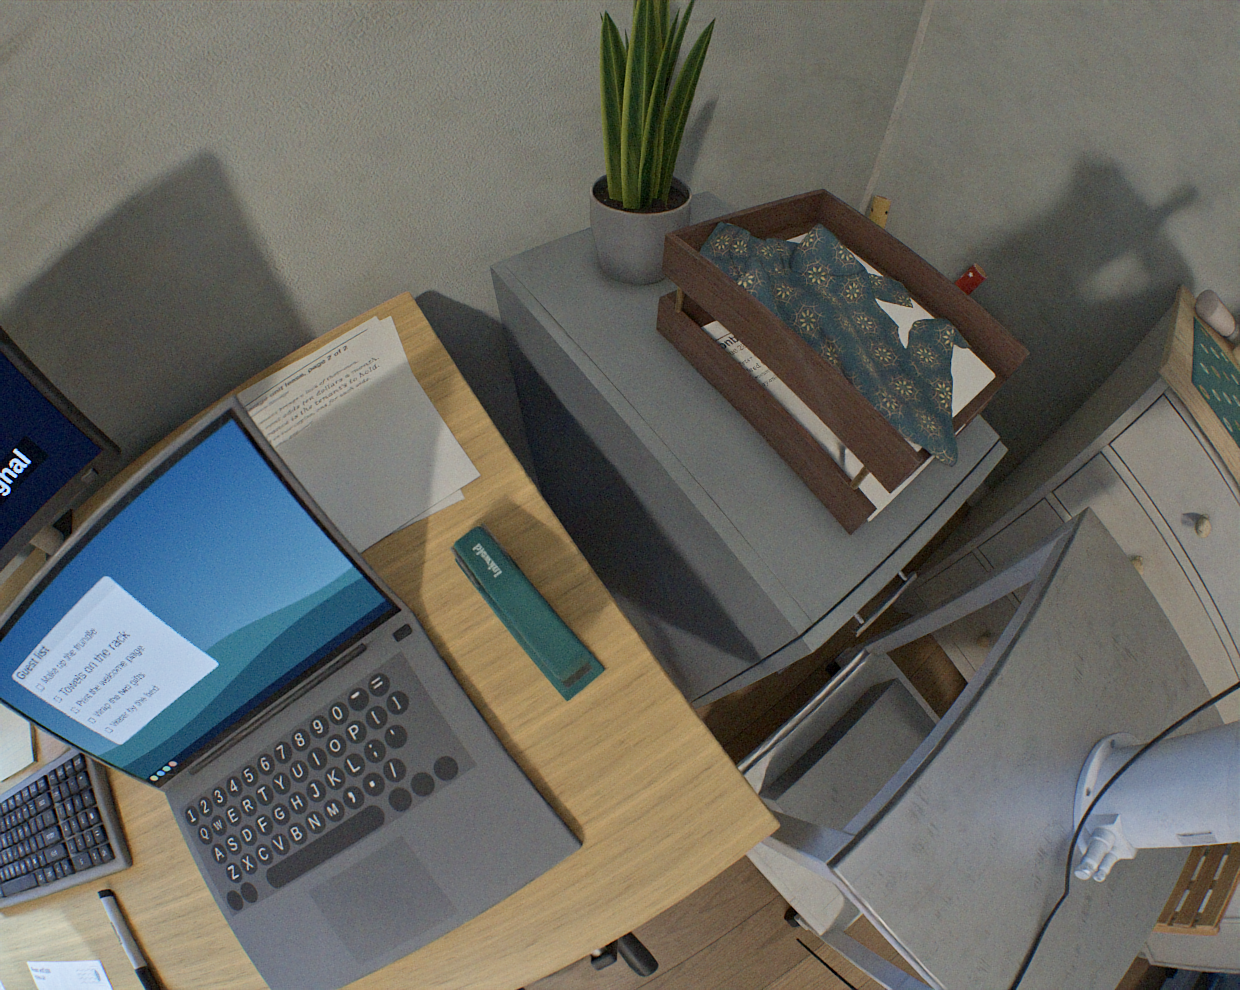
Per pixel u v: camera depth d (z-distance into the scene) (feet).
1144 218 1.639
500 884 0.915
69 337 1.060
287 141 1.206
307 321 1.813
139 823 0.867
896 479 1.215
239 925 0.761
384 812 0.979
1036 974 0.607
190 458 0.695
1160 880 0.633
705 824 1.025
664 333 1.874
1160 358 1.381
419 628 1.206
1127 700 0.965
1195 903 0.856
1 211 0.572
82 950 0.534
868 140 2.873
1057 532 1.426
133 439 1.546
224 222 1.266
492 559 1.159
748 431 1.708
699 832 1.016
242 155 1.135
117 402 1.386
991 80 1.999
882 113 2.687
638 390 1.783
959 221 2.927
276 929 0.779
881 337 1.509
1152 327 1.939
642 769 1.092
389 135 1.427
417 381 1.625
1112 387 2.055
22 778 0.796
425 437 1.515
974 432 1.741
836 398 1.273
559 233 2.279
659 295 2.032
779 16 1.728
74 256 0.904
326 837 0.930
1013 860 0.803
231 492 0.778
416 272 1.985
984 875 0.798
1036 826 0.837
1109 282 2.100
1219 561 1.162
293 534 0.908
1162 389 1.255
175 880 0.806
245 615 0.906
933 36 2.102
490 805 1.008
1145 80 1.087
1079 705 0.982
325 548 0.974
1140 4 0.757
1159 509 1.441
